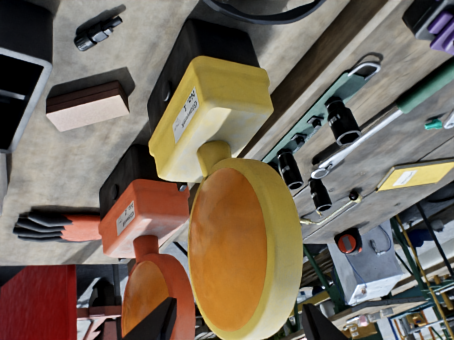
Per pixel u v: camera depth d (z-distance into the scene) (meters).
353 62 0.721
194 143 0.489
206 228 0.442
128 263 1.120
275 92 0.641
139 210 0.626
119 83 0.564
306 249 3.469
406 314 3.725
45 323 1.102
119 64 0.538
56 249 0.963
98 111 0.563
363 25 0.505
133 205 0.641
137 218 0.632
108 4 0.462
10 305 1.284
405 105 0.821
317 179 1.052
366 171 1.096
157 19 0.492
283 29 0.546
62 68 0.524
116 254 0.720
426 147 1.051
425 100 0.869
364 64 0.710
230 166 0.435
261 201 0.381
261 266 0.369
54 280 1.123
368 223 1.447
